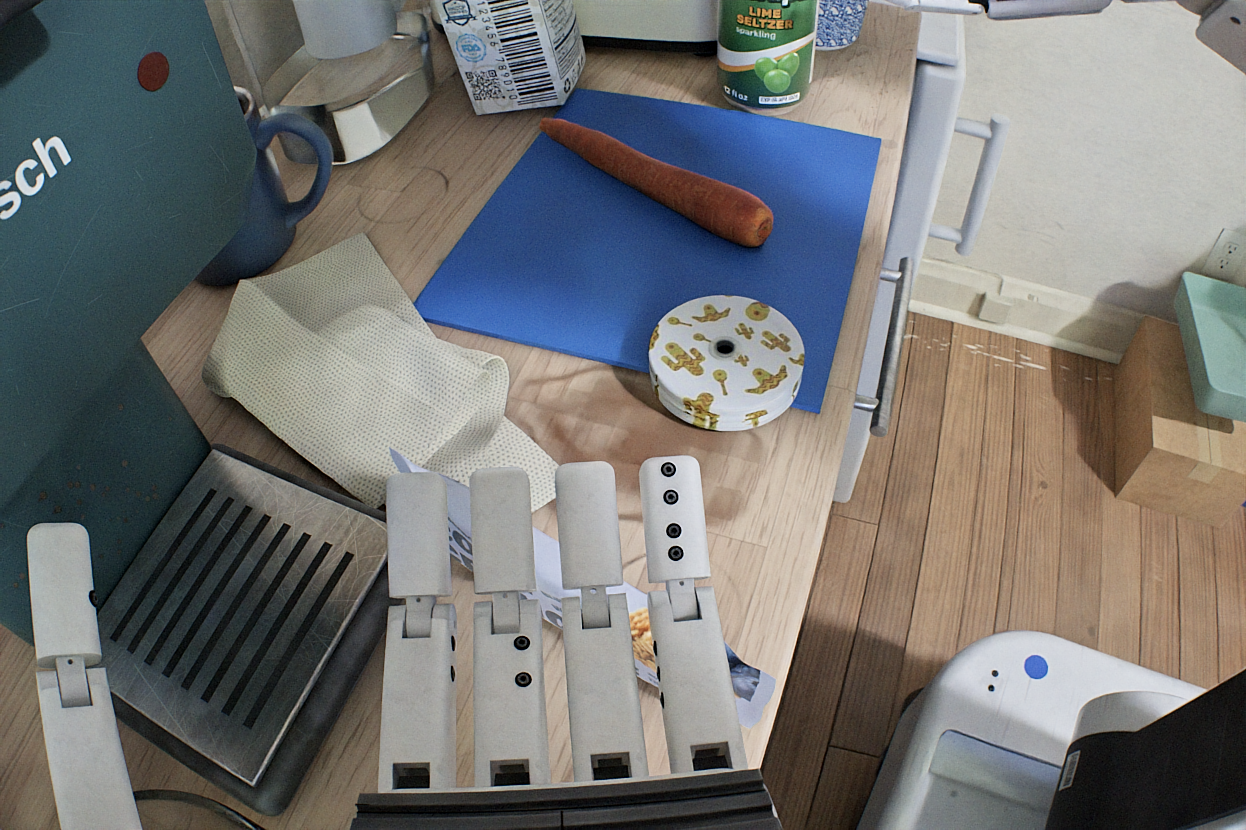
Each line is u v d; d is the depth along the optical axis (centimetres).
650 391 38.6
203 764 25.3
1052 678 79.7
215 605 28.9
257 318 39.9
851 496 139.6
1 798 25.5
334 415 36.8
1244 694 39.5
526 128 53.2
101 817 11.0
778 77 50.3
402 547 18.1
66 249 13.4
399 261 45.1
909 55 59.7
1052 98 123.3
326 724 27.2
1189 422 126.1
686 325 38.5
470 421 37.4
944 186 145.3
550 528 34.2
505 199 47.6
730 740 15.8
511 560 18.2
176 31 14.1
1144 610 122.5
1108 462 141.9
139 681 26.7
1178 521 132.9
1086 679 79.2
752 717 27.4
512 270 43.6
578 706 16.3
